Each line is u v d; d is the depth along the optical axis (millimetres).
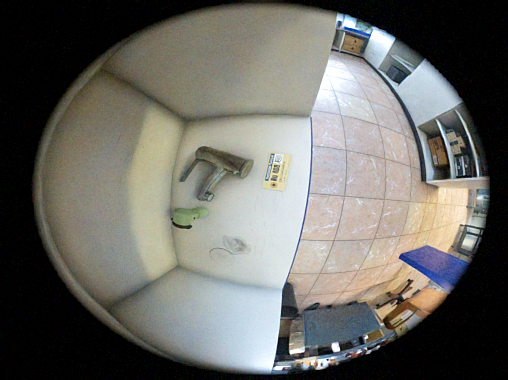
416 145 522
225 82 153
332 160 663
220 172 252
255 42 55
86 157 71
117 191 151
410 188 553
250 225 279
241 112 274
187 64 86
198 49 56
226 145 290
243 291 248
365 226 622
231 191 286
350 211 643
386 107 563
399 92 398
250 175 280
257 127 279
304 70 109
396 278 502
